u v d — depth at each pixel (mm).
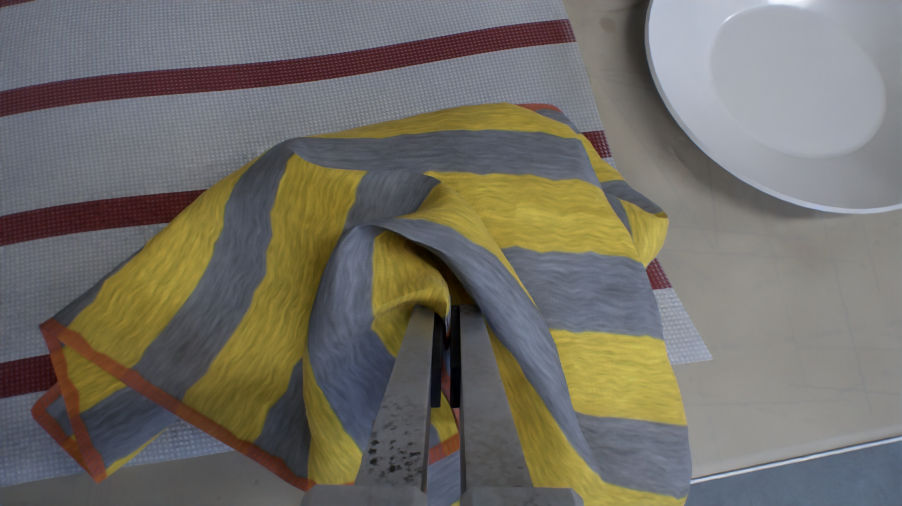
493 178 190
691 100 237
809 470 1064
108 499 190
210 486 193
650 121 248
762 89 250
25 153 228
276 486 194
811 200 219
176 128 235
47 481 191
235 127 236
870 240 234
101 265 215
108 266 215
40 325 199
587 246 187
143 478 193
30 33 246
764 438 207
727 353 216
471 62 252
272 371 200
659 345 186
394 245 166
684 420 188
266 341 202
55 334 196
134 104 237
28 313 207
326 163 193
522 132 205
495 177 190
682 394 210
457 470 181
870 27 260
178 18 252
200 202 210
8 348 203
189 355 199
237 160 231
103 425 189
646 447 184
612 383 183
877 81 254
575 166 199
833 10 264
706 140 226
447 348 152
